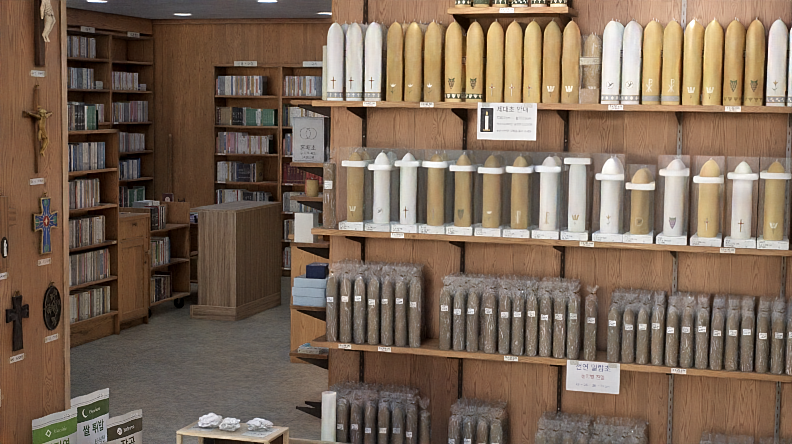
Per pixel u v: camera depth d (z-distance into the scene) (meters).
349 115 5.638
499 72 5.181
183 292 11.386
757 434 5.223
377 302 5.429
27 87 3.255
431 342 5.507
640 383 5.350
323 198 5.469
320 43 13.490
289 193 13.434
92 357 9.130
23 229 3.264
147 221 10.474
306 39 13.534
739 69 4.895
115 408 7.624
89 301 9.649
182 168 14.103
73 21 12.519
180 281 11.396
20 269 3.259
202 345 9.638
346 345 5.456
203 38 13.893
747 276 5.182
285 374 8.647
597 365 5.135
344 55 5.450
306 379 8.499
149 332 10.150
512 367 5.512
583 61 5.144
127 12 13.038
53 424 3.308
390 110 5.579
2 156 3.165
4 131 3.169
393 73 5.305
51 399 3.421
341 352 5.746
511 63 5.149
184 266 11.372
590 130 5.323
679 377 5.299
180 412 7.548
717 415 5.265
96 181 9.681
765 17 5.075
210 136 13.967
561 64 5.173
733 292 5.204
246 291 10.906
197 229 11.595
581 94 5.157
